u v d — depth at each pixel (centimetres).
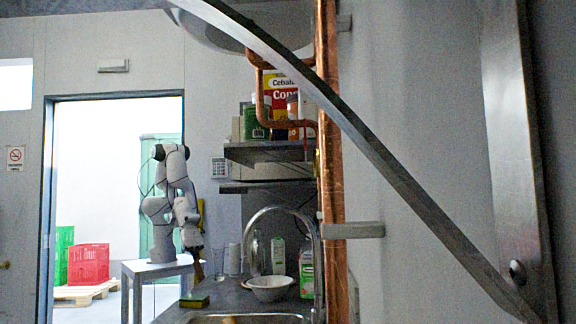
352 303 57.5
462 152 15.1
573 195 8.7
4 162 264.1
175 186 194.6
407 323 25.4
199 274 165.4
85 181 532.9
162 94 268.0
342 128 11.9
